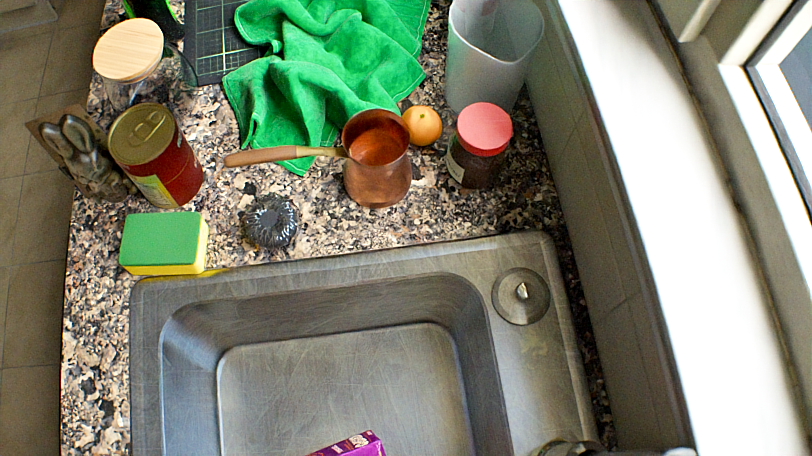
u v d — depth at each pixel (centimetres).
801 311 37.1
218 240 64.9
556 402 58.5
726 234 42.9
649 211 43.4
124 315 60.9
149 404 56.9
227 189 67.5
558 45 61.9
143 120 58.4
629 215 44.4
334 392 75.0
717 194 44.3
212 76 73.8
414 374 76.3
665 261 41.8
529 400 58.6
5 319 149.7
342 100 65.0
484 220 66.9
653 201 43.8
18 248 158.7
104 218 65.5
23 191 166.5
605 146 47.2
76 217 65.5
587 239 61.3
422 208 67.3
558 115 65.2
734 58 42.8
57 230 161.6
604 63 49.2
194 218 62.1
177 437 59.2
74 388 57.3
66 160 57.2
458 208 67.4
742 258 42.1
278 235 62.2
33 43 191.6
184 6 79.5
